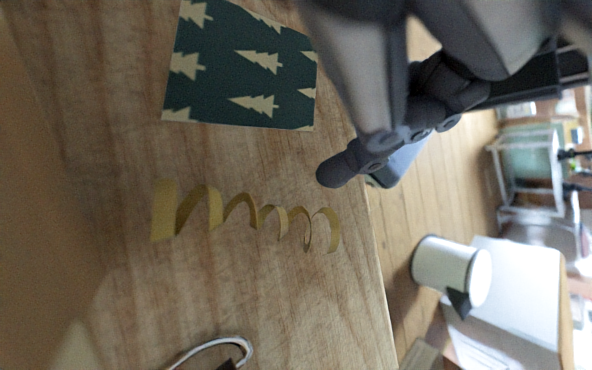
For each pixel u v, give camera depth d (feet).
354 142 0.350
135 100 0.284
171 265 0.295
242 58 0.381
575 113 8.354
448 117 0.289
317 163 0.477
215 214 0.288
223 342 0.318
